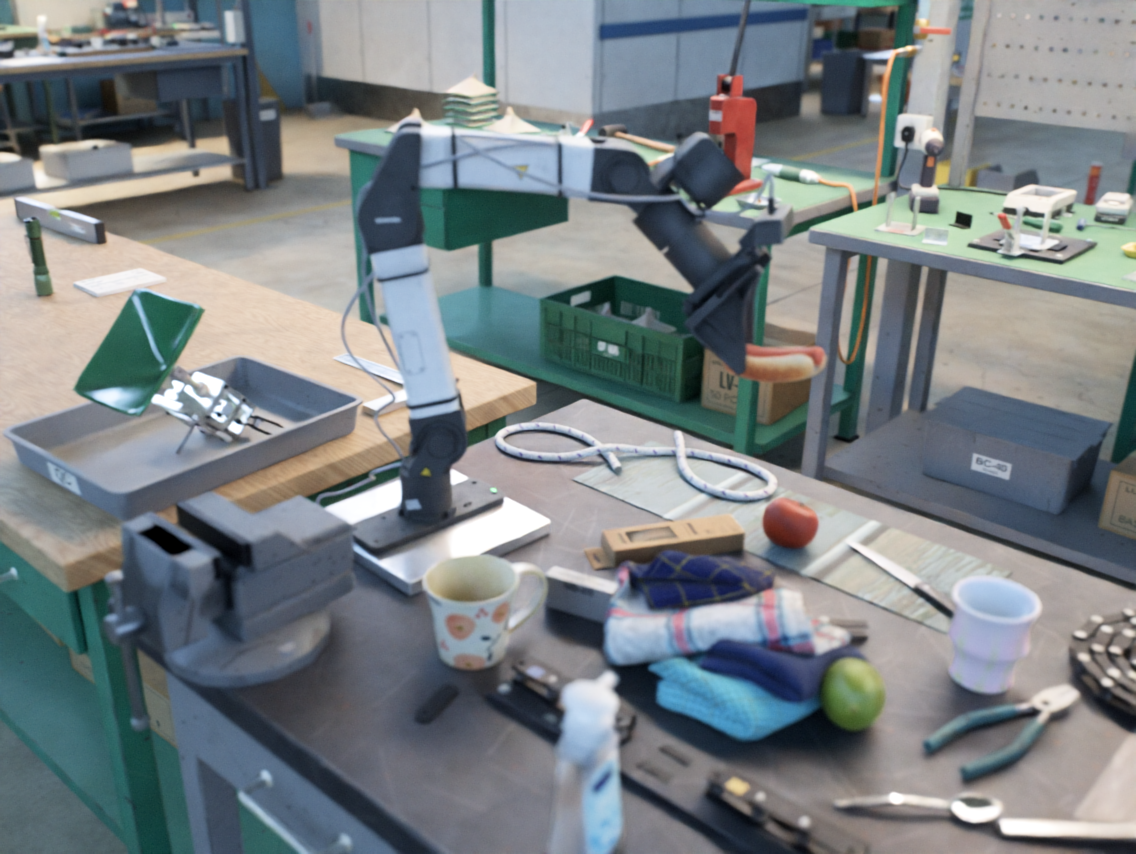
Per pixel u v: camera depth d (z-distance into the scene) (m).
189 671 1.099
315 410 1.701
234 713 1.092
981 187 6.251
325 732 1.034
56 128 8.085
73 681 2.220
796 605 1.146
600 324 3.654
